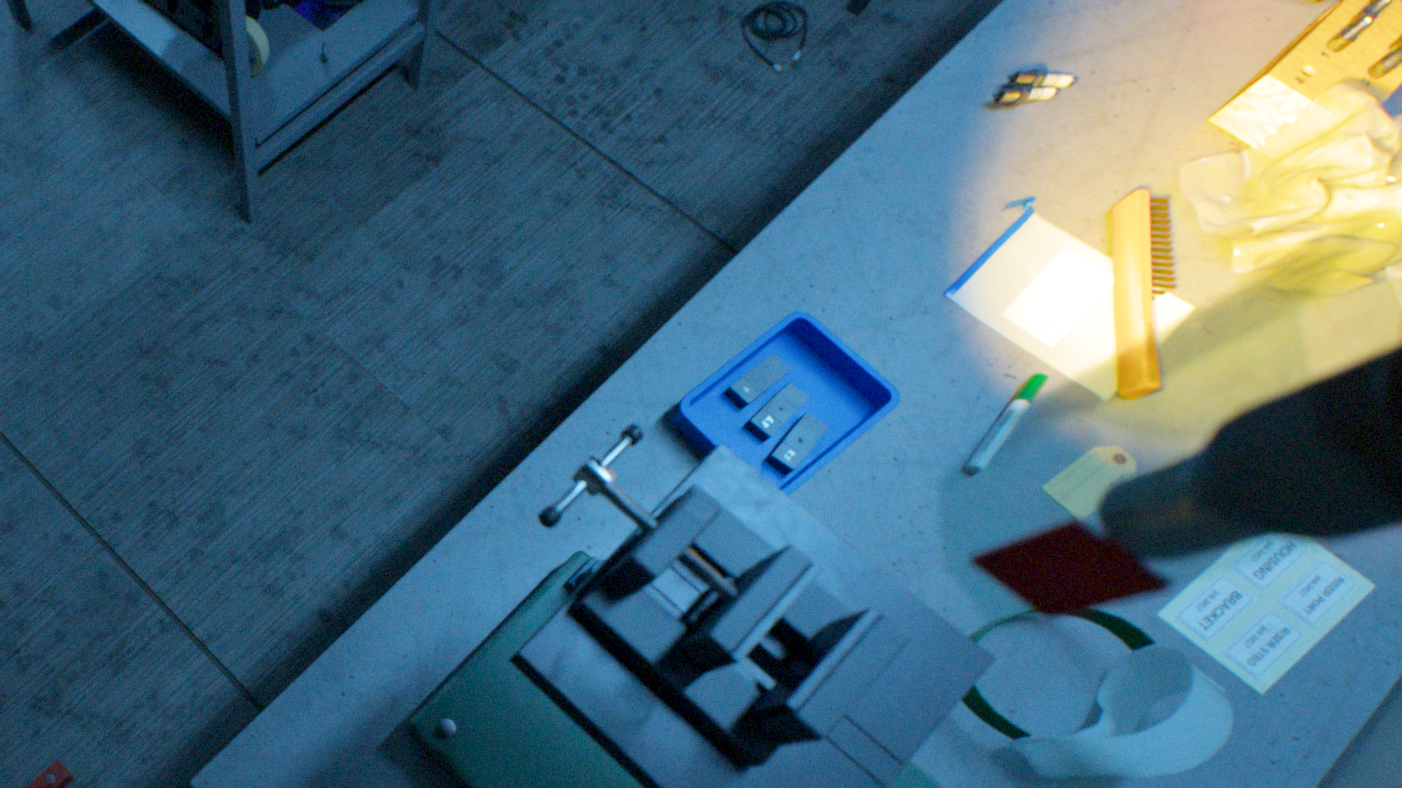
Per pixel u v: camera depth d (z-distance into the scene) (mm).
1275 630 723
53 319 1894
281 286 1906
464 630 739
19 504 1763
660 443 787
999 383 798
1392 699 713
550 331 1858
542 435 1784
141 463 1784
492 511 771
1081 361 802
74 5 2166
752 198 1950
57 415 1822
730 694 404
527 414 1799
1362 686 710
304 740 714
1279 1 916
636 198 1957
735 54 2072
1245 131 861
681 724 414
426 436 1789
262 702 1631
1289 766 693
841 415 787
